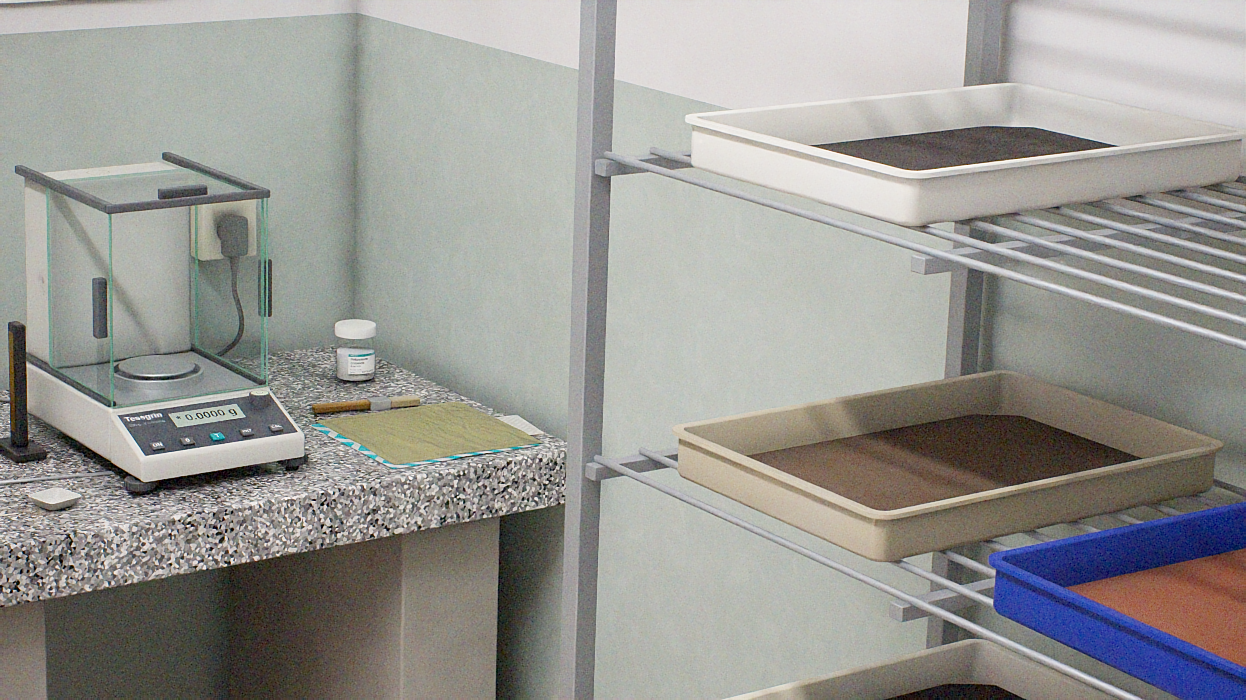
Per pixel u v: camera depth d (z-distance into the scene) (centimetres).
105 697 372.8
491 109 346.9
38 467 318.0
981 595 215.7
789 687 258.4
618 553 335.6
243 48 362.6
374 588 335.7
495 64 344.9
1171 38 251.2
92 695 371.5
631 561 333.5
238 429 316.2
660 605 329.5
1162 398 257.7
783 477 228.9
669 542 326.4
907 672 267.1
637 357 327.2
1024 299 271.5
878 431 255.9
